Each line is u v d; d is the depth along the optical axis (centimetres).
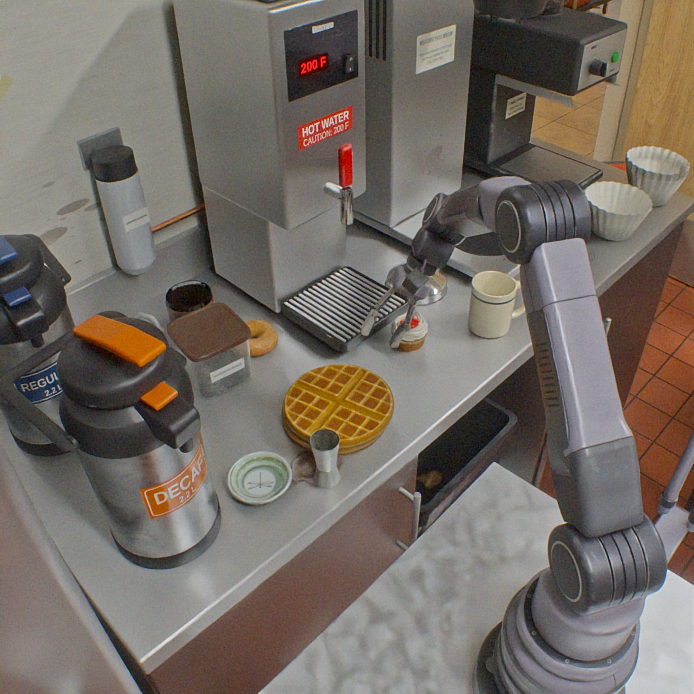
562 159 175.4
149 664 83.8
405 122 137.7
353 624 100.5
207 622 89.2
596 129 413.0
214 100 112.7
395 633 99.2
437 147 149.5
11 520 35.8
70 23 103.6
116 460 77.1
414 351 125.4
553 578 72.4
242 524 98.0
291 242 126.0
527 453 179.3
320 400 111.5
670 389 241.7
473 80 163.4
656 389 241.9
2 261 84.5
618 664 72.9
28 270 90.7
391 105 133.1
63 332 98.6
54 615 41.6
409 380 119.8
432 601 103.0
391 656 96.5
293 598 107.4
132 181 116.4
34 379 97.5
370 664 95.7
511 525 113.1
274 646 110.9
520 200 67.5
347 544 112.3
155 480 80.7
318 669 95.3
